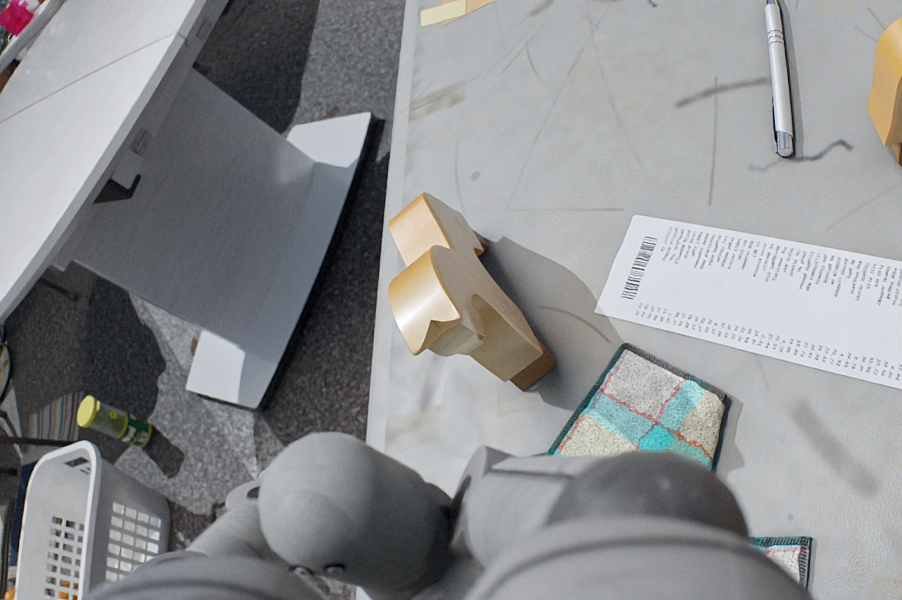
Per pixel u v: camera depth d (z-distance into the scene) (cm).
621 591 5.6
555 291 46.2
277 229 186.8
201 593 6.1
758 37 45.1
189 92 167.7
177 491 180.9
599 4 55.3
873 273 34.5
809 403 34.0
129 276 159.5
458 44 63.4
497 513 10.2
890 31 30.7
